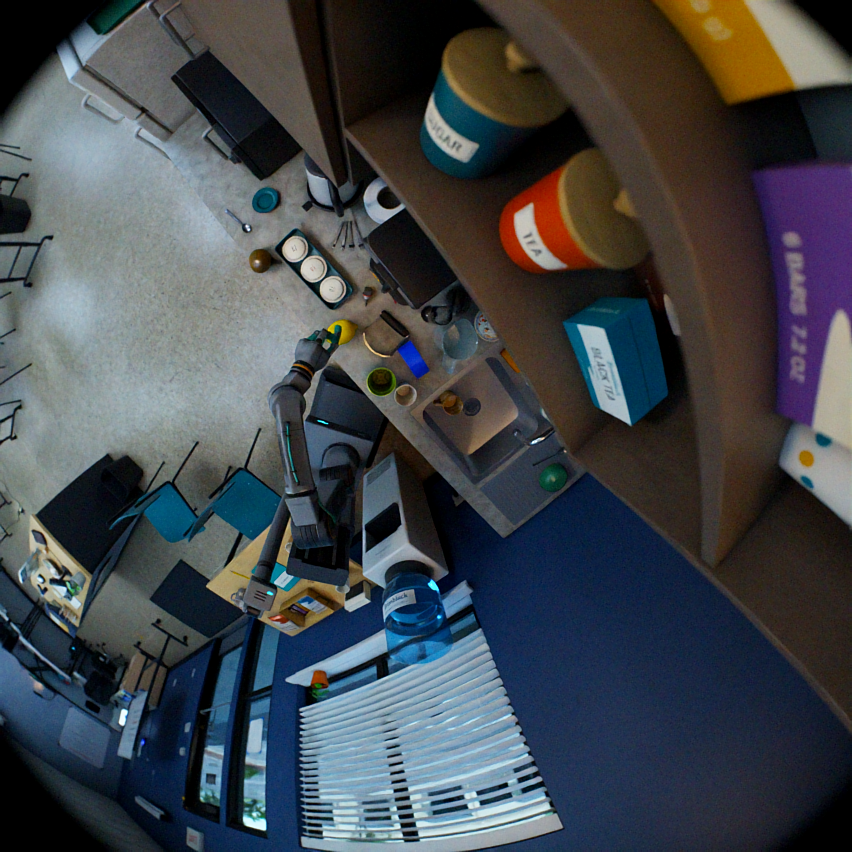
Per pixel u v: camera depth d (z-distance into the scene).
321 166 0.305
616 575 0.964
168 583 2.048
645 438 0.335
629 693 0.622
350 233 0.805
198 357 1.538
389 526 1.589
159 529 1.411
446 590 1.410
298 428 0.626
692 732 0.404
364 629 1.497
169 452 1.681
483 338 0.971
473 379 1.270
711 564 0.183
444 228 0.259
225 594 1.394
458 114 0.144
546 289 0.305
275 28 0.064
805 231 0.053
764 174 0.055
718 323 0.083
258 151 0.513
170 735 1.360
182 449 1.706
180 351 1.483
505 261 0.284
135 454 1.593
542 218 0.194
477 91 0.119
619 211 0.164
